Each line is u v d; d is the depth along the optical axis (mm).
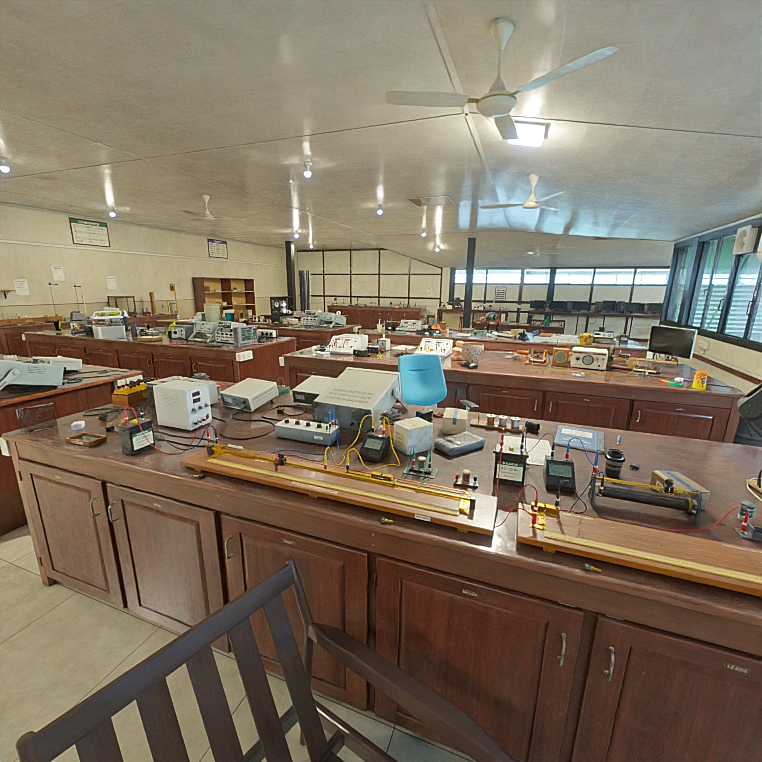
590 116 2761
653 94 2318
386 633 1296
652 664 996
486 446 1806
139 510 1630
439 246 11405
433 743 1399
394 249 12087
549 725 1149
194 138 3758
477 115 3134
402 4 1938
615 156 3405
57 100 3004
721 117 2415
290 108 3095
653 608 977
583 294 12380
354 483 1390
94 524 1781
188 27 2131
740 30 1686
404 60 2419
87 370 3272
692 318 5917
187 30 2156
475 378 3438
